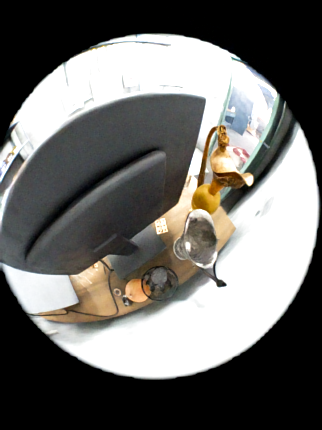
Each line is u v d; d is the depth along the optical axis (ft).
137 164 0.279
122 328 0.532
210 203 0.803
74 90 1.571
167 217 1.270
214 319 0.268
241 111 6.075
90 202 0.243
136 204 0.405
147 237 1.124
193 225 0.754
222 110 2.851
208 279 0.791
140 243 1.096
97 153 0.208
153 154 0.295
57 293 0.489
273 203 0.662
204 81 2.175
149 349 0.198
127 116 0.181
